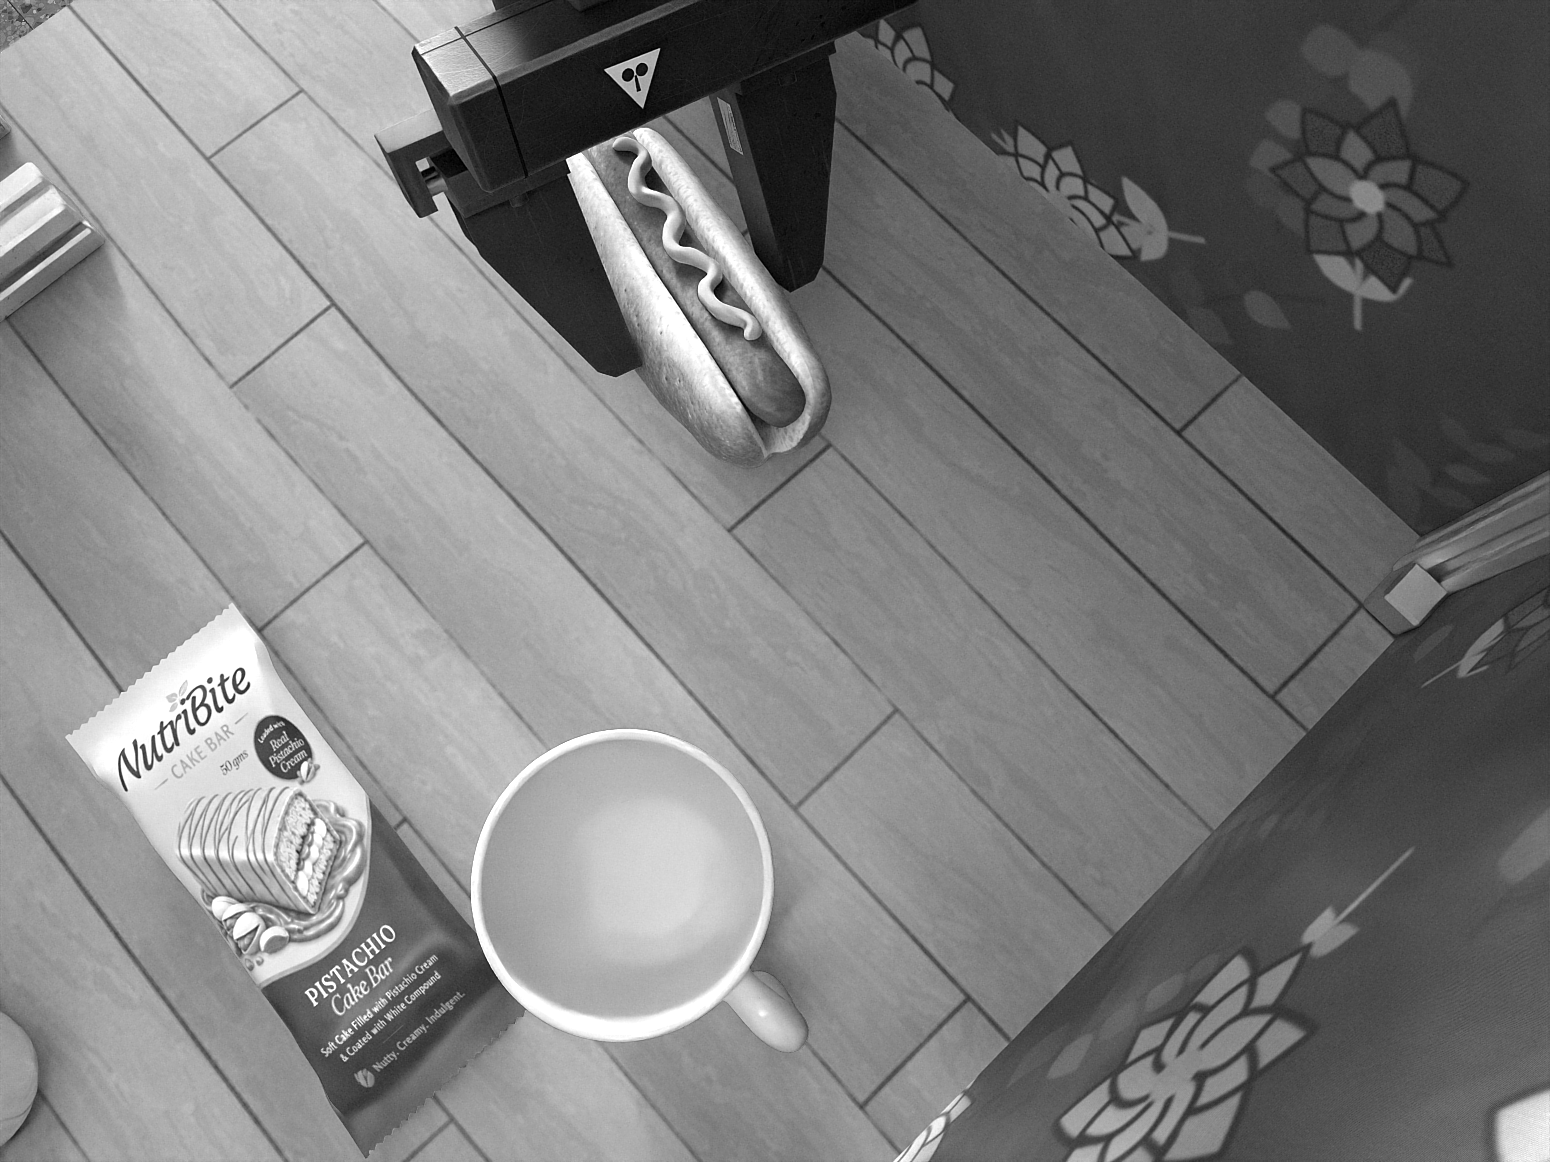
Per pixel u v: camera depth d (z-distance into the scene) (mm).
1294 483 441
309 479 444
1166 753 415
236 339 459
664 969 377
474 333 459
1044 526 437
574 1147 383
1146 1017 307
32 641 428
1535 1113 155
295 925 379
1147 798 411
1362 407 410
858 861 406
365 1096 373
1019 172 474
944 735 417
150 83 491
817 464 444
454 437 448
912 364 454
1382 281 360
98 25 499
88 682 424
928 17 448
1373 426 412
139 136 484
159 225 473
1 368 457
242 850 384
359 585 433
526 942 351
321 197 475
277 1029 393
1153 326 458
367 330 460
